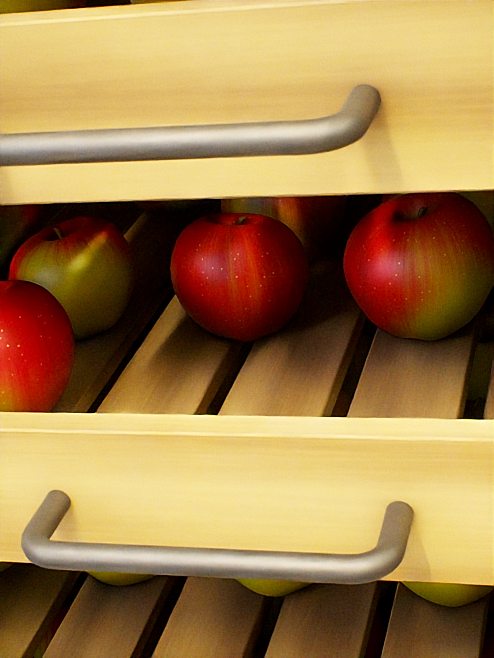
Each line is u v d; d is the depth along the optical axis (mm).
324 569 437
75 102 425
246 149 376
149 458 482
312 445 462
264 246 614
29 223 751
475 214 599
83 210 849
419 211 606
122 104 421
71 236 646
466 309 601
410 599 691
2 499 507
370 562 435
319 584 712
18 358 555
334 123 371
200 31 404
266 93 408
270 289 616
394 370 602
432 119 399
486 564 467
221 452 473
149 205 808
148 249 774
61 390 586
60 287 639
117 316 666
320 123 371
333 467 464
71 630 702
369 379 597
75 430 485
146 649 916
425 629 668
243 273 611
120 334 673
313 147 371
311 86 403
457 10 383
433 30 387
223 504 483
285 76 404
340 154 411
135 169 430
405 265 588
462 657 646
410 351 617
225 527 487
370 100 389
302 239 692
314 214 687
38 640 707
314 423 467
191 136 379
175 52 409
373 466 460
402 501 463
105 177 434
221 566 447
